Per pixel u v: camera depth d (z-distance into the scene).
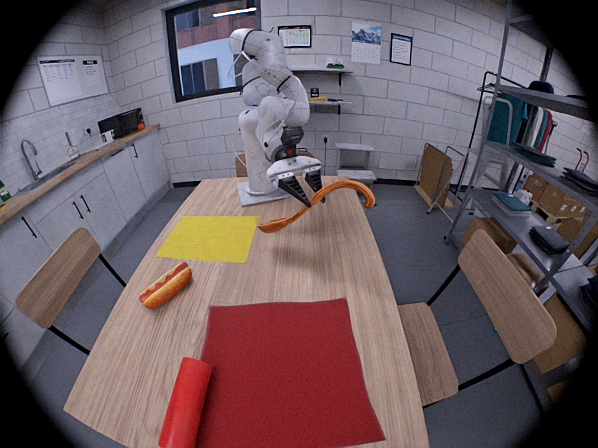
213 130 2.169
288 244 0.596
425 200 2.206
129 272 1.411
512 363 0.296
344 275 0.503
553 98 0.484
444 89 1.741
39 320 0.320
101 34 1.234
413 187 2.484
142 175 1.925
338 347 0.357
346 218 0.689
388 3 1.268
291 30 1.520
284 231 0.642
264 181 0.779
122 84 1.705
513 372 0.678
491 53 1.352
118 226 1.593
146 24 1.327
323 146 2.284
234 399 0.275
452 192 2.221
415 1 1.204
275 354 0.349
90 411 0.197
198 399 0.240
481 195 1.214
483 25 1.183
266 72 0.497
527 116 1.236
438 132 2.059
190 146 2.273
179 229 0.658
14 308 0.548
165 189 2.489
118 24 1.252
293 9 1.385
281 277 0.503
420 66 1.634
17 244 0.618
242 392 0.287
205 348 0.349
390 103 1.932
